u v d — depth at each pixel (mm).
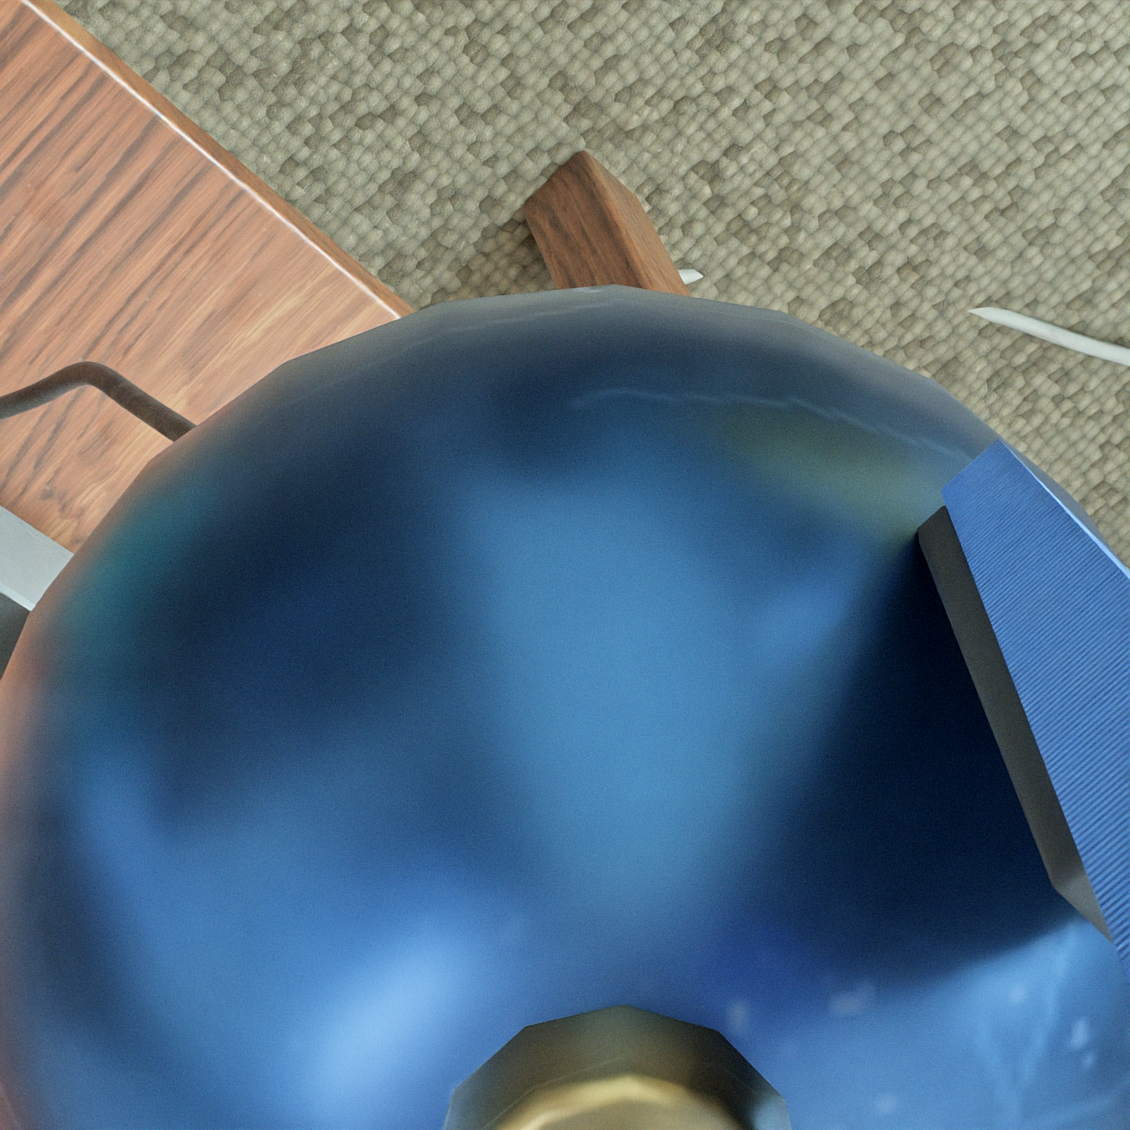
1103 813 74
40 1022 108
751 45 1005
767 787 100
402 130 998
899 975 100
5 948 111
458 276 1031
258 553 108
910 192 1046
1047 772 83
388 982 99
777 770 100
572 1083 93
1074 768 78
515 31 987
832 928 99
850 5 1004
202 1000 102
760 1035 98
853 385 115
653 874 98
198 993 102
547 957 98
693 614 102
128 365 637
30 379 634
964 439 115
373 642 103
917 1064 100
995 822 103
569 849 98
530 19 986
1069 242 1069
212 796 103
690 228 1038
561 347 113
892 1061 100
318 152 997
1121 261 1077
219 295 632
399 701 101
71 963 106
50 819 109
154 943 103
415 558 104
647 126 1014
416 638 102
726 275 1050
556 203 995
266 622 105
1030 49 1026
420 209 1015
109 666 110
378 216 1013
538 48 992
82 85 602
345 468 109
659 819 99
